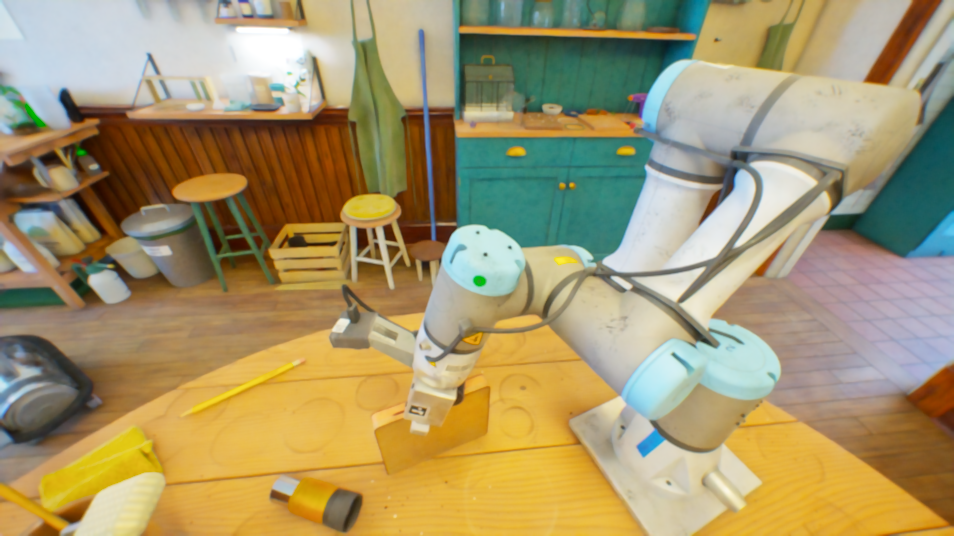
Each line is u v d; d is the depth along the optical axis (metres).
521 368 0.593
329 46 1.784
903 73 1.625
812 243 2.743
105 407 1.480
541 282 0.300
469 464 0.466
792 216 0.218
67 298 1.875
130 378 1.595
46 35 1.637
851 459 0.487
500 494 0.438
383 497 0.432
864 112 0.223
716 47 1.989
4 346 1.396
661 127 0.330
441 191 2.314
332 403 0.531
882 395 1.647
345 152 2.106
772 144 0.257
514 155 1.780
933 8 1.493
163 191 2.113
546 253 0.320
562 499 0.436
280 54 1.777
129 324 1.855
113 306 1.957
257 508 0.418
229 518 0.409
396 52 1.832
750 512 0.431
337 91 1.909
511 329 0.272
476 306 0.268
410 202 2.337
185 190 1.779
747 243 0.222
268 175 2.126
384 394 0.545
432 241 2.143
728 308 2.103
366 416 0.516
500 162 1.821
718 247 0.249
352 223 1.876
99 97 1.805
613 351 0.254
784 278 2.363
